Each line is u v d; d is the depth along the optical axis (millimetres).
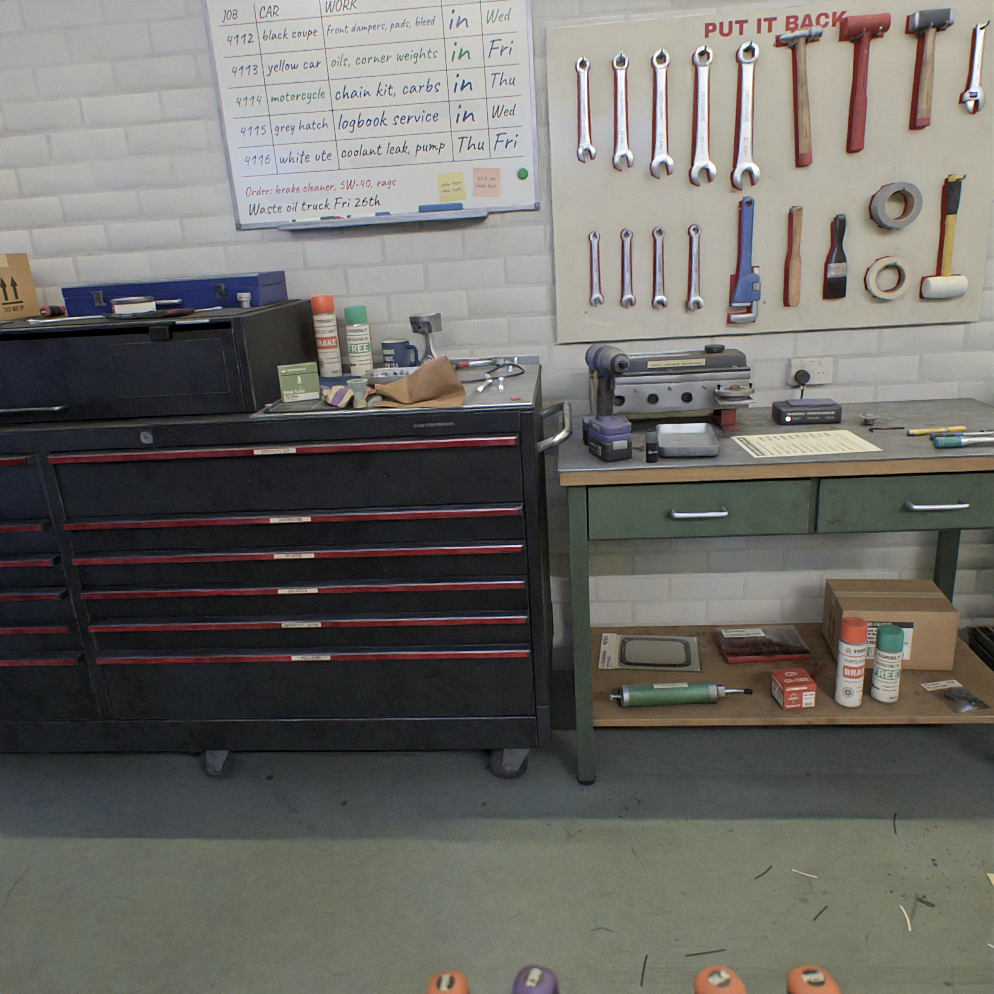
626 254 2264
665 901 1777
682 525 1930
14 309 2271
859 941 1648
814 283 2269
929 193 2175
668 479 1864
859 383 2375
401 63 2193
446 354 2443
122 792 2264
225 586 1998
